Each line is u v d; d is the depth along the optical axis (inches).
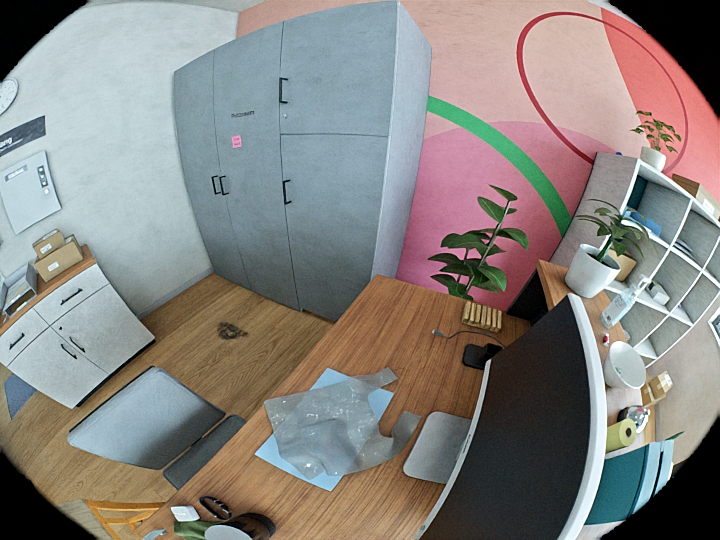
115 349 39.58
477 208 50.65
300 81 27.41
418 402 21.28
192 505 8.10
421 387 22.94
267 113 33.56
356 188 36.48
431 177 51.35
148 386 15.40
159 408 16.18
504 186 44.27
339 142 32.48
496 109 34.17
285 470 14.03
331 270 51.08
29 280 19.16
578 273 19.06
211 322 62.96
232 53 26.11
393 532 7.94
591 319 16.19
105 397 33.35
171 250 64.92
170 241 63.50
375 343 28.55
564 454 4.69
